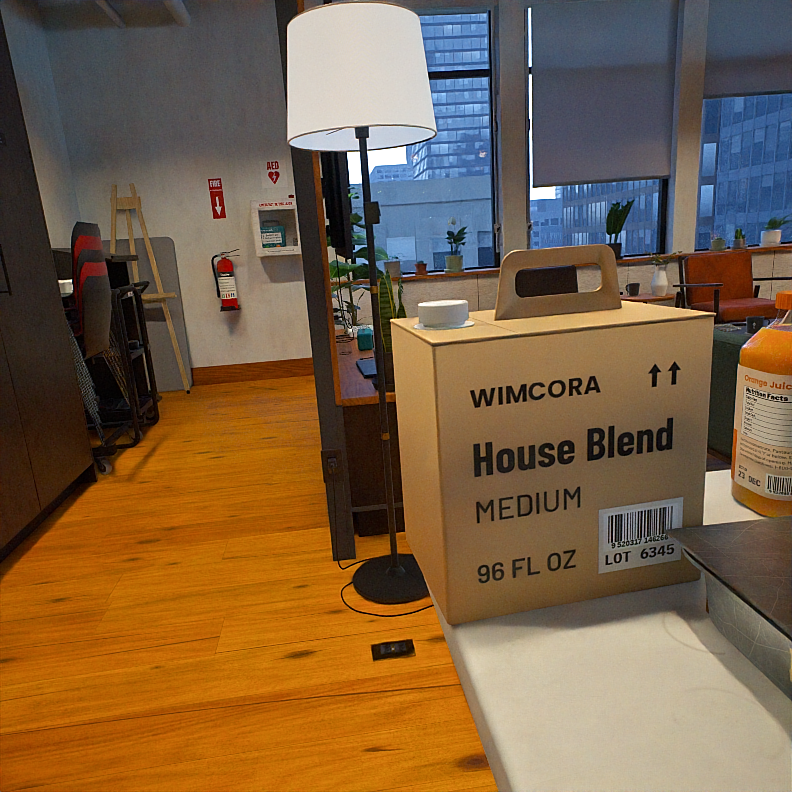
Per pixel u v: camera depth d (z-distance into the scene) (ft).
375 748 4.428
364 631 5.749
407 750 4.391
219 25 15.231
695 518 1.808
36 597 6.782
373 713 4.752
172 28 15.133
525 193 16.998
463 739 4.451
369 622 5.879
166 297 15.841
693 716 1.361
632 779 1.219
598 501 1.730
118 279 14.850
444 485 1.624
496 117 16.579
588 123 16.963
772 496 2.179
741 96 17.259
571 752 1.288
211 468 10.418
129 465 10.877
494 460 1.637
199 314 16.736
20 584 7.086
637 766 1.246
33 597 6.787
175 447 11.712
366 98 4.866
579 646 1.606
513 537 1.701
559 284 16.023
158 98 15.439
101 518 8.720
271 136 15.928
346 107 4.877
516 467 1.655
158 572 7.107
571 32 16.385
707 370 1.706
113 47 15.085
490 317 1.914
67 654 5.757
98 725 4.855
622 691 1.444
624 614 1.725
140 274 16.111
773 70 17.219
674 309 1.794
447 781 4.125
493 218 17.442
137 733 4.741
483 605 1.729
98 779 4.360
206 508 8.791
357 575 6.586
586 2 16.263
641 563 1.804
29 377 8.278
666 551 1.812
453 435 1.597
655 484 1.755
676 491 1.774
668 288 17.586
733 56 17.009
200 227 16.233
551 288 16.014
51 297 9.170
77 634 6.050
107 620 6.243
